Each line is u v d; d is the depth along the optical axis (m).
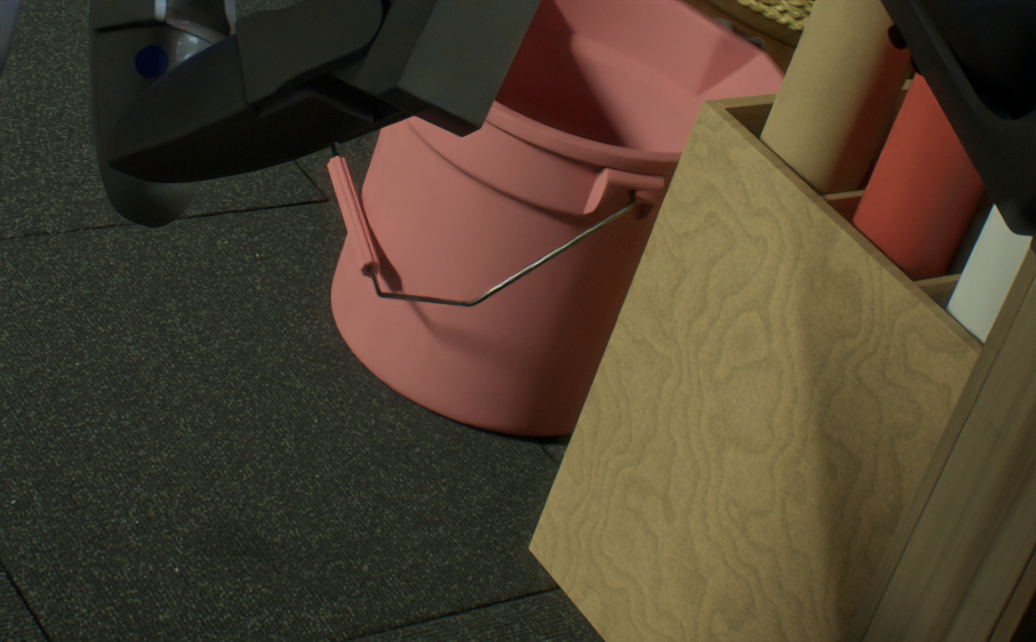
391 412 2.126
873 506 1.723
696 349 1.856
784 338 1.783
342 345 2.188
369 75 0.381
